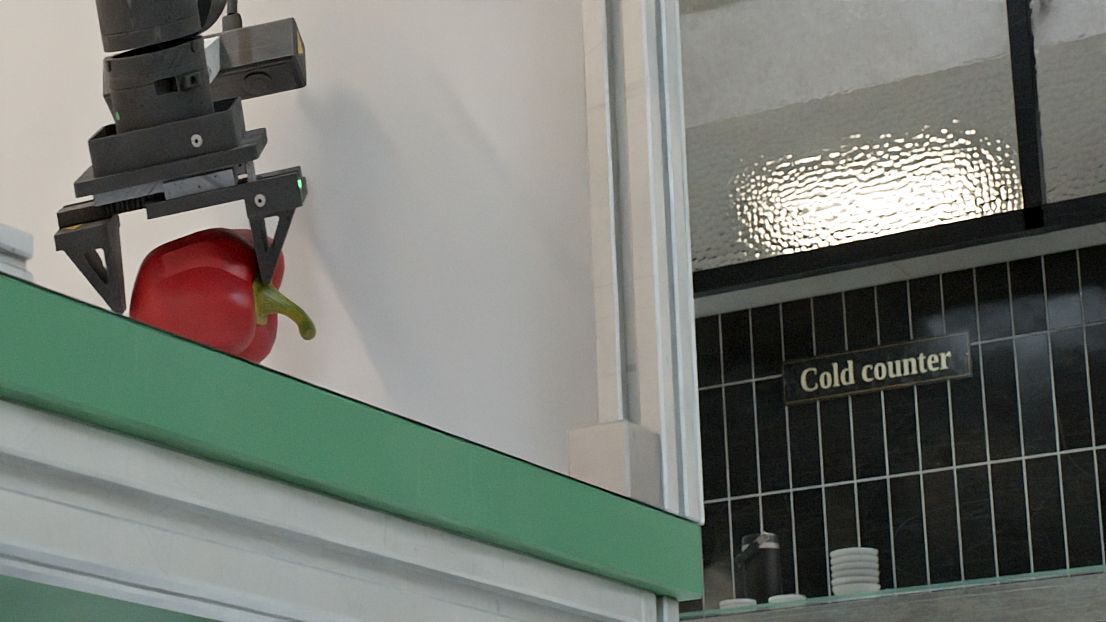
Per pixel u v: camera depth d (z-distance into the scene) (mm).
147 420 927
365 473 1050
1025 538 7092
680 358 1332
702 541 7642
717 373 7717
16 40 1686
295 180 1359
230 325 1375
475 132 1453
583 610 1224
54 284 1626
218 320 1375
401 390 1451
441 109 1470
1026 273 7232
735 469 7625
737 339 7701
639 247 1330
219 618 1032
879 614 5536
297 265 1512
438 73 1476
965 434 7245
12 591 1257
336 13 1529
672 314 1339
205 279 1383
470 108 1458
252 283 1393
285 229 1376
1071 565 7006
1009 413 7184
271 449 994
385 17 1506
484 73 1457
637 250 1330
